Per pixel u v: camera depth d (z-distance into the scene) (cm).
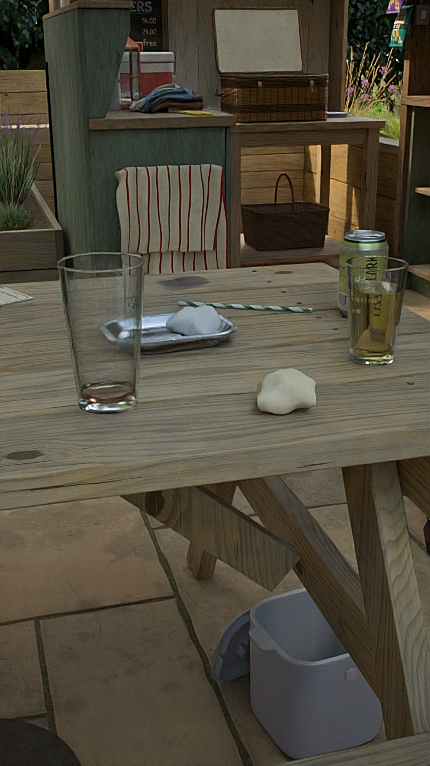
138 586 197.8
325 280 147.8
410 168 421.4
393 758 88.9
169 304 134.6
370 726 150.0
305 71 484.5
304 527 139.5
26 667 172.0
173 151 293.4
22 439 87.9
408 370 106.0
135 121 285.6
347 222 511.7
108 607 191.3
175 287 144.2
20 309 132.6
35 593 195.6
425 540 212.8
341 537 217.1
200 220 294.2
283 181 565.5
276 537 134.2
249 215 457.7
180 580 199.9
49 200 532.3
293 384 92.2
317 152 500.9
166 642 179.1
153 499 124.4
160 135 290.6
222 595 194.3
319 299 136.6
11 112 724.6
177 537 217.7
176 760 149.1
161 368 107.4
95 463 82.6
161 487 84.7
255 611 153.9
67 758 142.9
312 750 146.3
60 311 131.4
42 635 181.9
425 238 435.2
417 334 119.5
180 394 99.2
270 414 93.5
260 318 127.1
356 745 150.0
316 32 479.1
